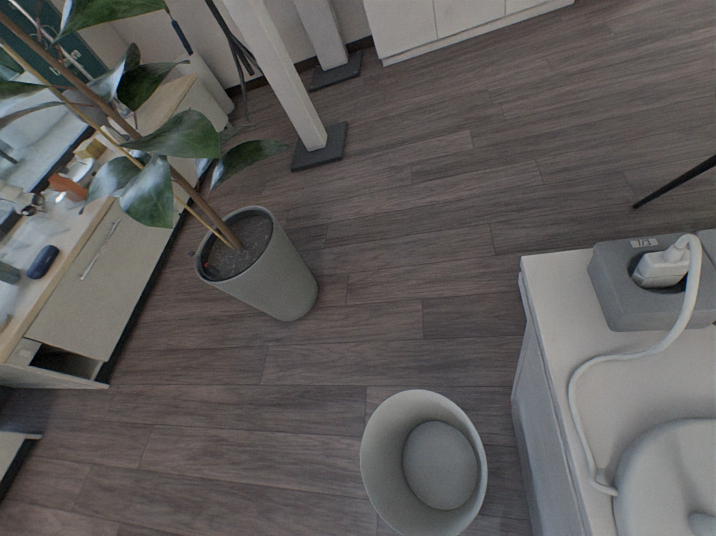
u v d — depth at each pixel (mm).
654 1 1634
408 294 1205
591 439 245
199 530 1006
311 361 1192
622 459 228
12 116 604
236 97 2904
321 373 1152
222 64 2708
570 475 262
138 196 656
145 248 1715
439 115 1733
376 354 1120
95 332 1437
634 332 272
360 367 1114
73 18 532
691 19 1475
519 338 989
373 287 1276
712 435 211
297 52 2582
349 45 2503
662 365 254
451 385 983
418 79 2005
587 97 1434
